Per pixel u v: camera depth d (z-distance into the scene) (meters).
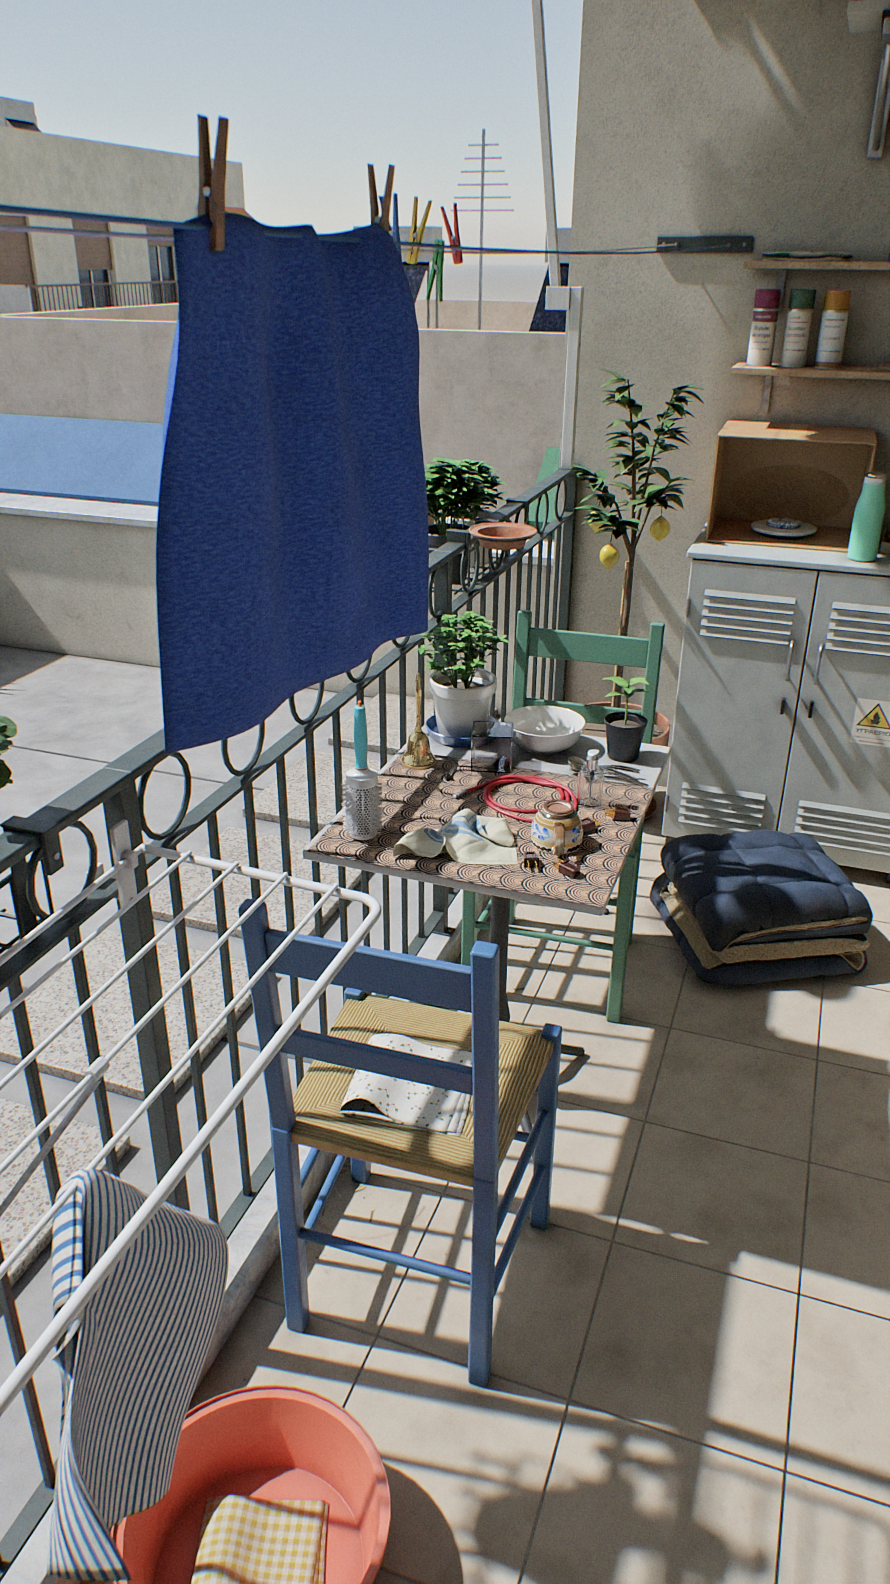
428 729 2.265
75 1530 0.840
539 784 2.079
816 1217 2.063
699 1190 2.121
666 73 2.893
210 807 1.578
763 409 3.138
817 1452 1.657
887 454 3.086
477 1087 1.462
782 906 2.659
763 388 3.125
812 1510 1.580
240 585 0.769
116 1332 0.926
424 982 1.403
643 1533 1.550
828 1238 2.019
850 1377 1.768
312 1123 1.656
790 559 2.864
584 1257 1.977
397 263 0.900
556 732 2.285
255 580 0.781
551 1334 1.835
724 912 2.646
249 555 0.768
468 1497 1.593
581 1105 2.332
